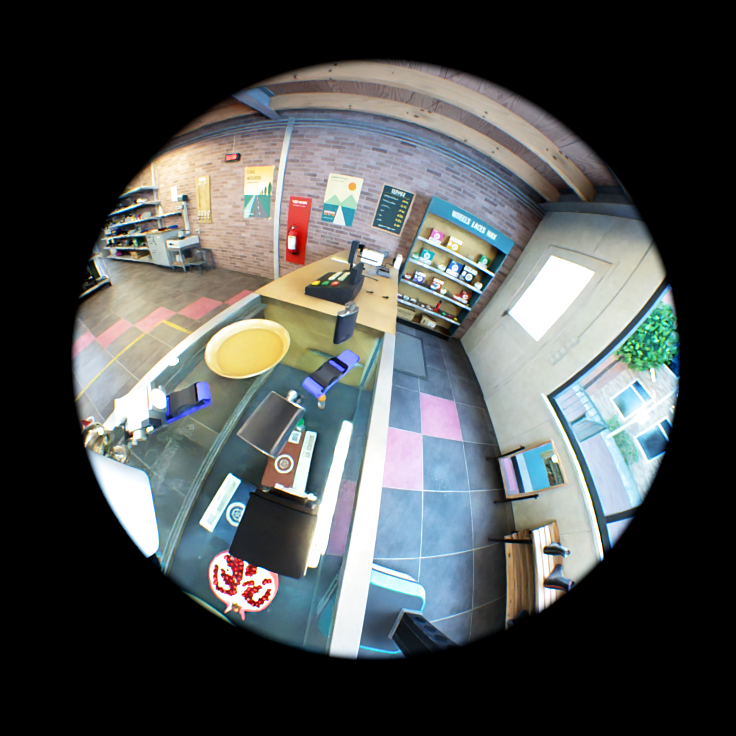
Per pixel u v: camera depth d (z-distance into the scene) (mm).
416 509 928
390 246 2130
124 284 1248
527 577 454
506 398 1657
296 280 787
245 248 2242
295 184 1561
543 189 960
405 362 2046
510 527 863
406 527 824
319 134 1068
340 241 2149
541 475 842
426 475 1134
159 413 171
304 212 1845
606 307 677
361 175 1479
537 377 1324
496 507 1002
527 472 958
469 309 2346
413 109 704
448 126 790
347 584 136
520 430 1330
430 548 731
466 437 1497
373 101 665
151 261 1808
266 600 70
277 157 1247
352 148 1222
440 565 642
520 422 1365
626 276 474
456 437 1468
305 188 1608
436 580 560
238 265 2476
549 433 1015
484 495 1078
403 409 1543
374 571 489
